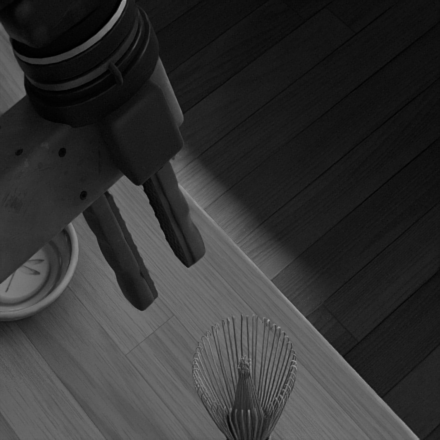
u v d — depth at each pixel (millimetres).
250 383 781
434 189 2090
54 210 638
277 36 2302
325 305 1976
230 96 2227
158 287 940
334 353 901
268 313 922
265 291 933
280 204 2090
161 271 948
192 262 720
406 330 1943
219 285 938
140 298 706
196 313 925
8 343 920
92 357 909
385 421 869
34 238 637
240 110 2208
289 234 2055
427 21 2303
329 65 2255
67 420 882
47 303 909
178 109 660
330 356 899
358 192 2095
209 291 935
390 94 2210
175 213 697
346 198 2089
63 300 938
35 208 631
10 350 916
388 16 2315
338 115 2190
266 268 2020
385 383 1894
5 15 600
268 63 2266
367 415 872
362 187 2100
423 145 2143
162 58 2286
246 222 2073
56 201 637
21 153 623
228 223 2074
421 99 2200
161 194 688
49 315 931
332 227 2058
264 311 923
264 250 2040
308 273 2011
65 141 627
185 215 702
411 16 2312
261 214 2080
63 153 628
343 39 2289
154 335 917
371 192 2093
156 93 621
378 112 2189
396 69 2242
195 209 978
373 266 2011
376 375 1902
